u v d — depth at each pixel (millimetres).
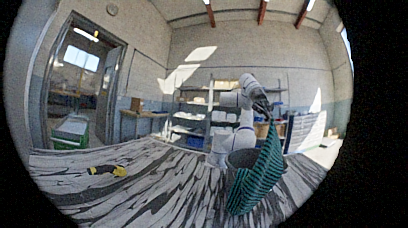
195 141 2268
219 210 191
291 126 1269
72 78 3952
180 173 539
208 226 105
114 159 546
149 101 2848
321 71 1105
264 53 2335
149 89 2854
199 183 429
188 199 294
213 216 154
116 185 302
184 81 3268
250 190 154
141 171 500
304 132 968
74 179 178
